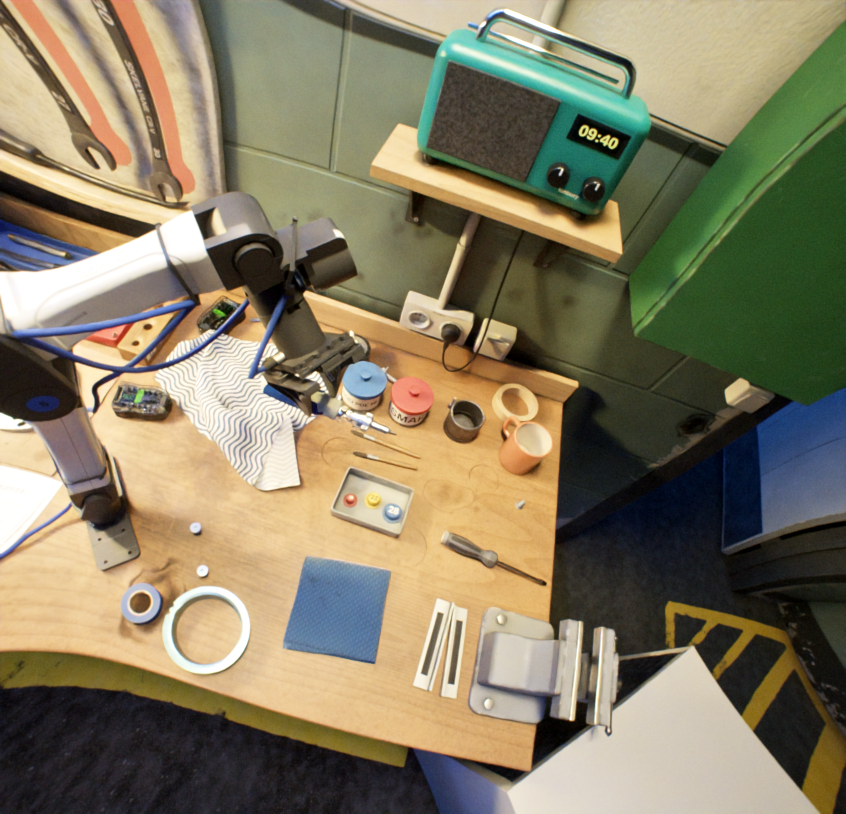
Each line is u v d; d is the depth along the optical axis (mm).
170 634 611
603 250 571
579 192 544
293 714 615
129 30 605
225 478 778
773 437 1978
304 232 462
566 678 612
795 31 492
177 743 1213
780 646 1809
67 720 1206
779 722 1650
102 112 702
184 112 669
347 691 650
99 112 704
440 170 573
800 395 695
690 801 713
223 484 772
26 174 759
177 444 789
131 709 1229
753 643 1786
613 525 1943
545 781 672
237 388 849
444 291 862
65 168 771
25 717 1205
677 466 1195
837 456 1612
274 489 788
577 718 806
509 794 653
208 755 1213
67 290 354
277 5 548
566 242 574
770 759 779
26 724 1200
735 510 2023
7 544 641
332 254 473
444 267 842
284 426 837
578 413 1111
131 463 750
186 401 833
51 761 1178
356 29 547
